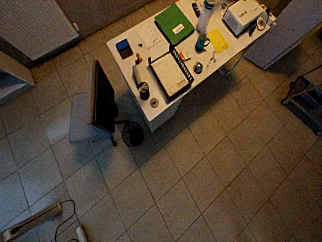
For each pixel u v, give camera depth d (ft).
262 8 3.210
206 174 4.853
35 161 4.595
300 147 5.339
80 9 5.007
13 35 4.156
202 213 4.535
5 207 4.218
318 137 5.493
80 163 4.672
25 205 4.265
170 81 2.888
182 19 3.217
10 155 4.591
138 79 2.715
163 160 4.876
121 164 4.750
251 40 3.359
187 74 2.999
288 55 6.441
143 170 4.748
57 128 4.912
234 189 4.790
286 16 4.268
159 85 2.888
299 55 6.484
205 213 4.541
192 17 3.418
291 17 4.214
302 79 5.549
